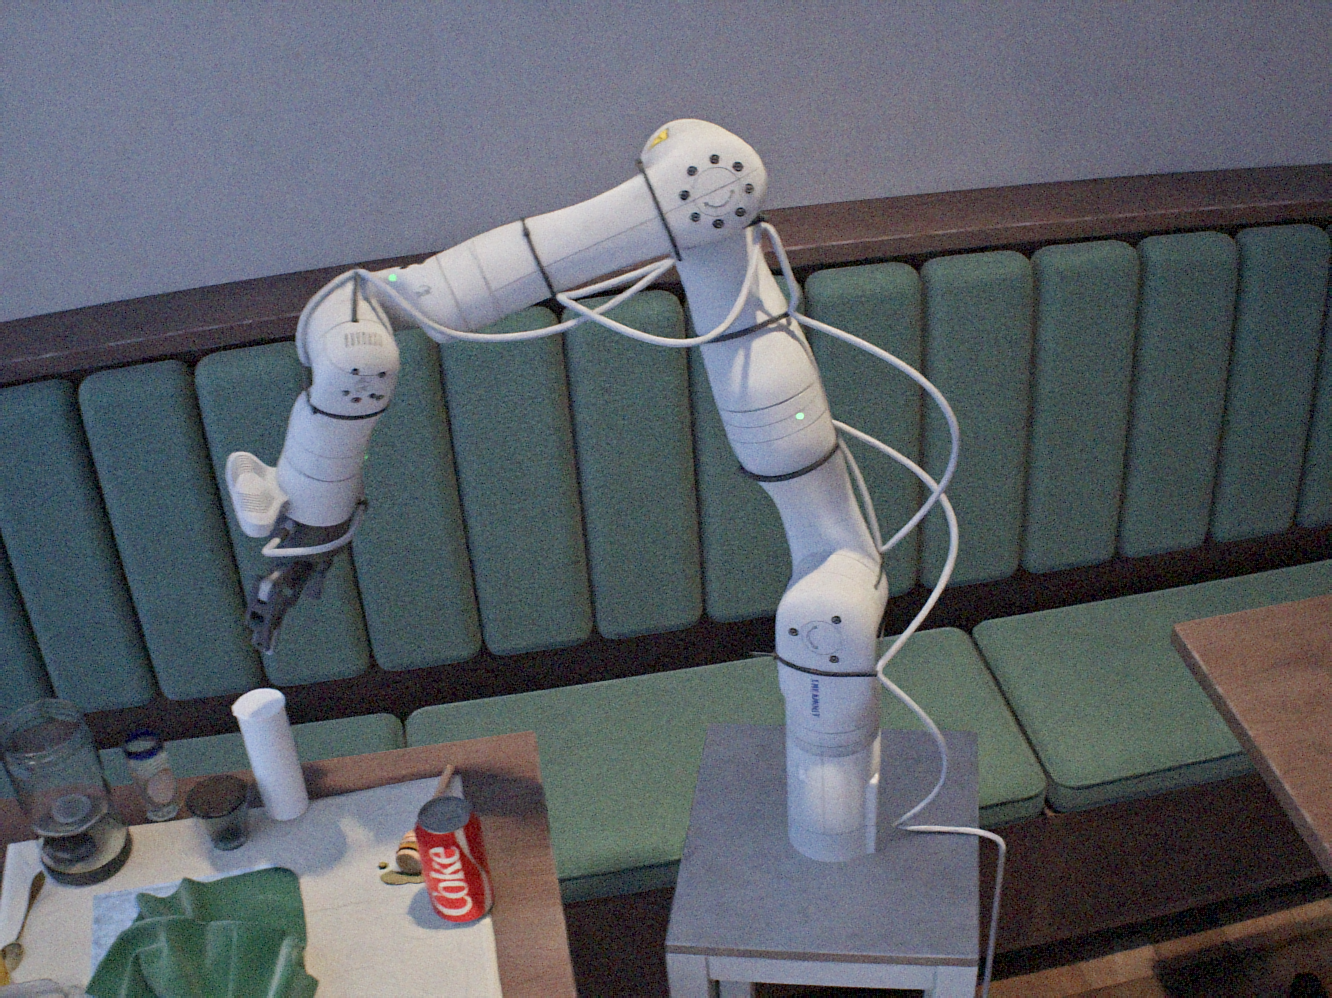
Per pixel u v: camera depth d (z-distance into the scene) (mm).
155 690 2152
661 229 1199
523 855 1501
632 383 2005
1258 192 2110
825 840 1517
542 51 1958
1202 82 2124
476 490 2050
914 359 2060
